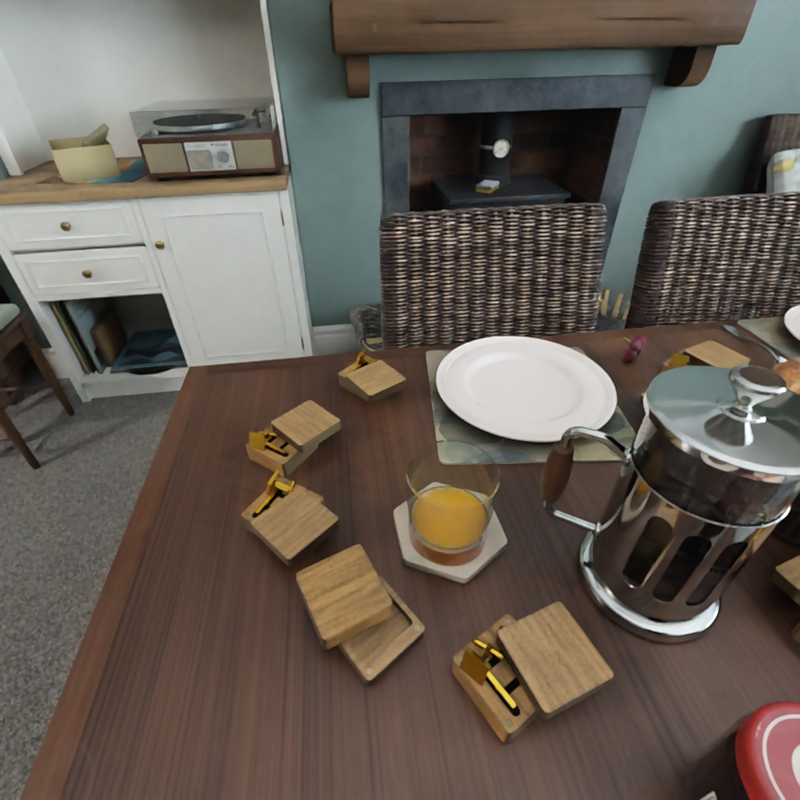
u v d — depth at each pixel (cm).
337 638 34.6
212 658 36.3
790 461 25.6
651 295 86.0
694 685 34.2
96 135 146.4
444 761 30.9
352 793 29.6
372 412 60.0
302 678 35.1
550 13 132.0
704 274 86.9
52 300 160.8
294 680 35.0
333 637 34.1
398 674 35.2
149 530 46.1
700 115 171.8
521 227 81.1
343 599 36.1
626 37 138.0
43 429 174.3
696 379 31.7
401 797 29.4
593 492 48.8
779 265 88.1
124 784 30.2
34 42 156.8
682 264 84.7
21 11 151.8
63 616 116.8
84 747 31.9
